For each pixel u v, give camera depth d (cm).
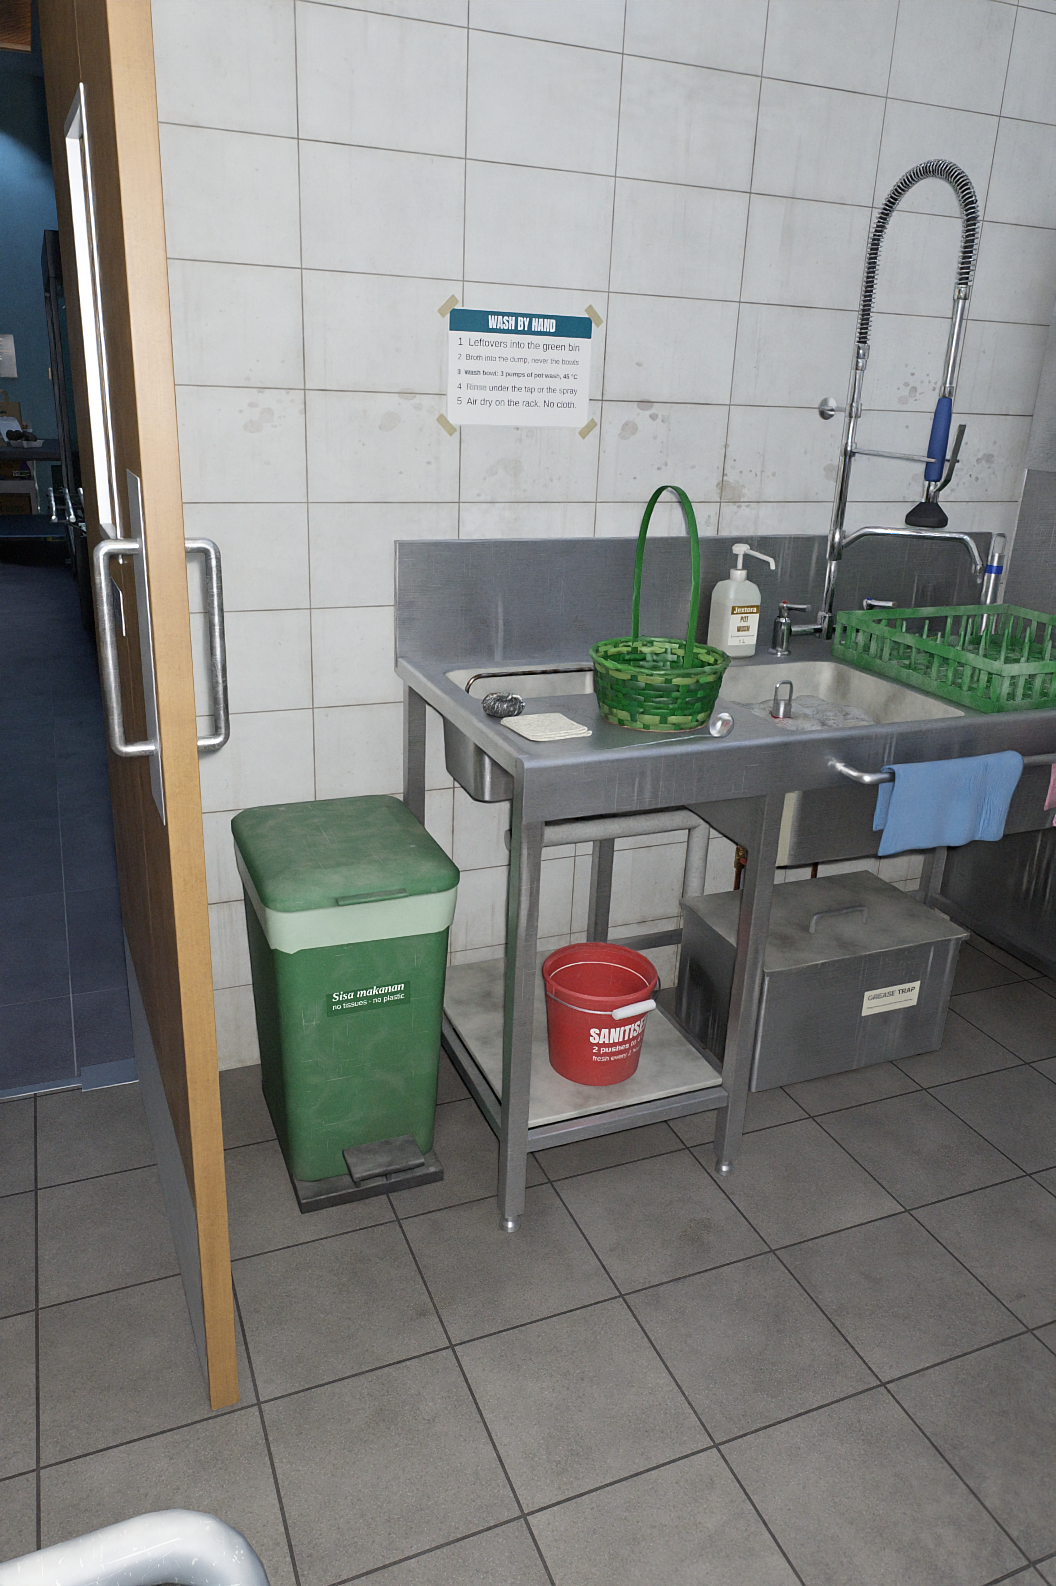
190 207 187.3
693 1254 197.9
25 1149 216.7
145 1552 46.6
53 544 912.1
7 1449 157.3
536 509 228.5
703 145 217.0
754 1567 145.9
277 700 221.0
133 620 142.2
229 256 192.0
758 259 229.1
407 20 190.5
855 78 224.2
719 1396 170.4
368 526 216.5
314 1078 198.3
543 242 211.4
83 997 269.0
